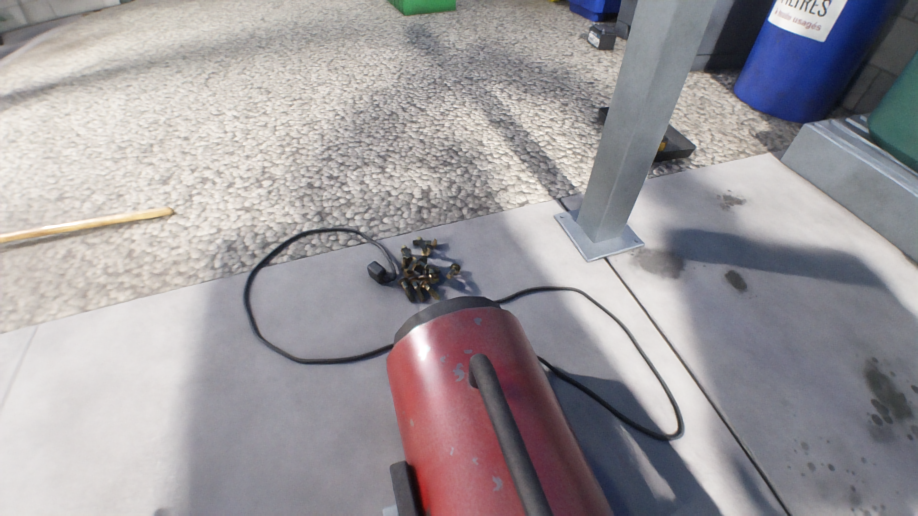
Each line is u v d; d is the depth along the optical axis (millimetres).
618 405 565
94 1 2888
